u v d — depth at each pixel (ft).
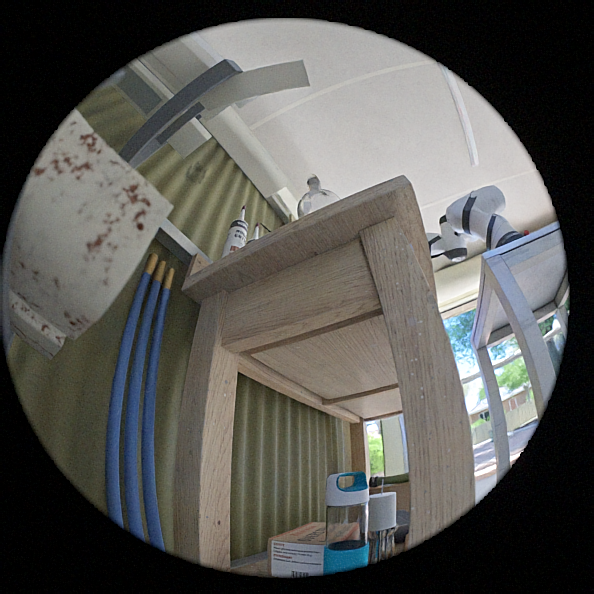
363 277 1.228
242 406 2.111
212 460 1.094
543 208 4.913
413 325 0.896
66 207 0.304
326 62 3.282
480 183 5.038
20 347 0.719
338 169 5.401
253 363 1.827
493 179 4.807
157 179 2.119
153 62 1.197
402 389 0.786
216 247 2.691
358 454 3.189
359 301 1.170
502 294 1.009
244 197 3.644
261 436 2.154
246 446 1.989
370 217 1.289
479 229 1.859
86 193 0.342
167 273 1.817
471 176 4.946
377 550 0.855
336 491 0.914
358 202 1.233
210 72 0.737
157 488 1.080
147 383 1.165
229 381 1.470
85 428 0.908
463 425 0.581
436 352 0.784
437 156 4.742
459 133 4.063
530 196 4.775
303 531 1.166
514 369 45.710
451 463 0.527
